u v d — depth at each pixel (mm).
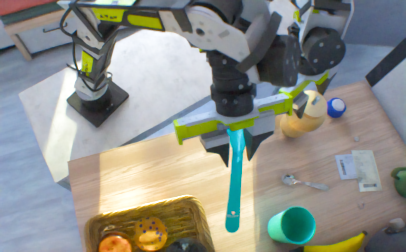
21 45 1818
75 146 797
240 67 320
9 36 1714
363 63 1900
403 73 630
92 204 640
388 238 523
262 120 405
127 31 2055
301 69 503
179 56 915
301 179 649
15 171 1635
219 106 392
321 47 397
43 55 1993
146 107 841
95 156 688
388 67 670
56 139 807
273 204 628
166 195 645
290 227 602
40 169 1637
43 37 1847
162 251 588
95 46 485
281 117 718
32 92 877
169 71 892
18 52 2017
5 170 1639
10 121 1777
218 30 292
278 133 700
